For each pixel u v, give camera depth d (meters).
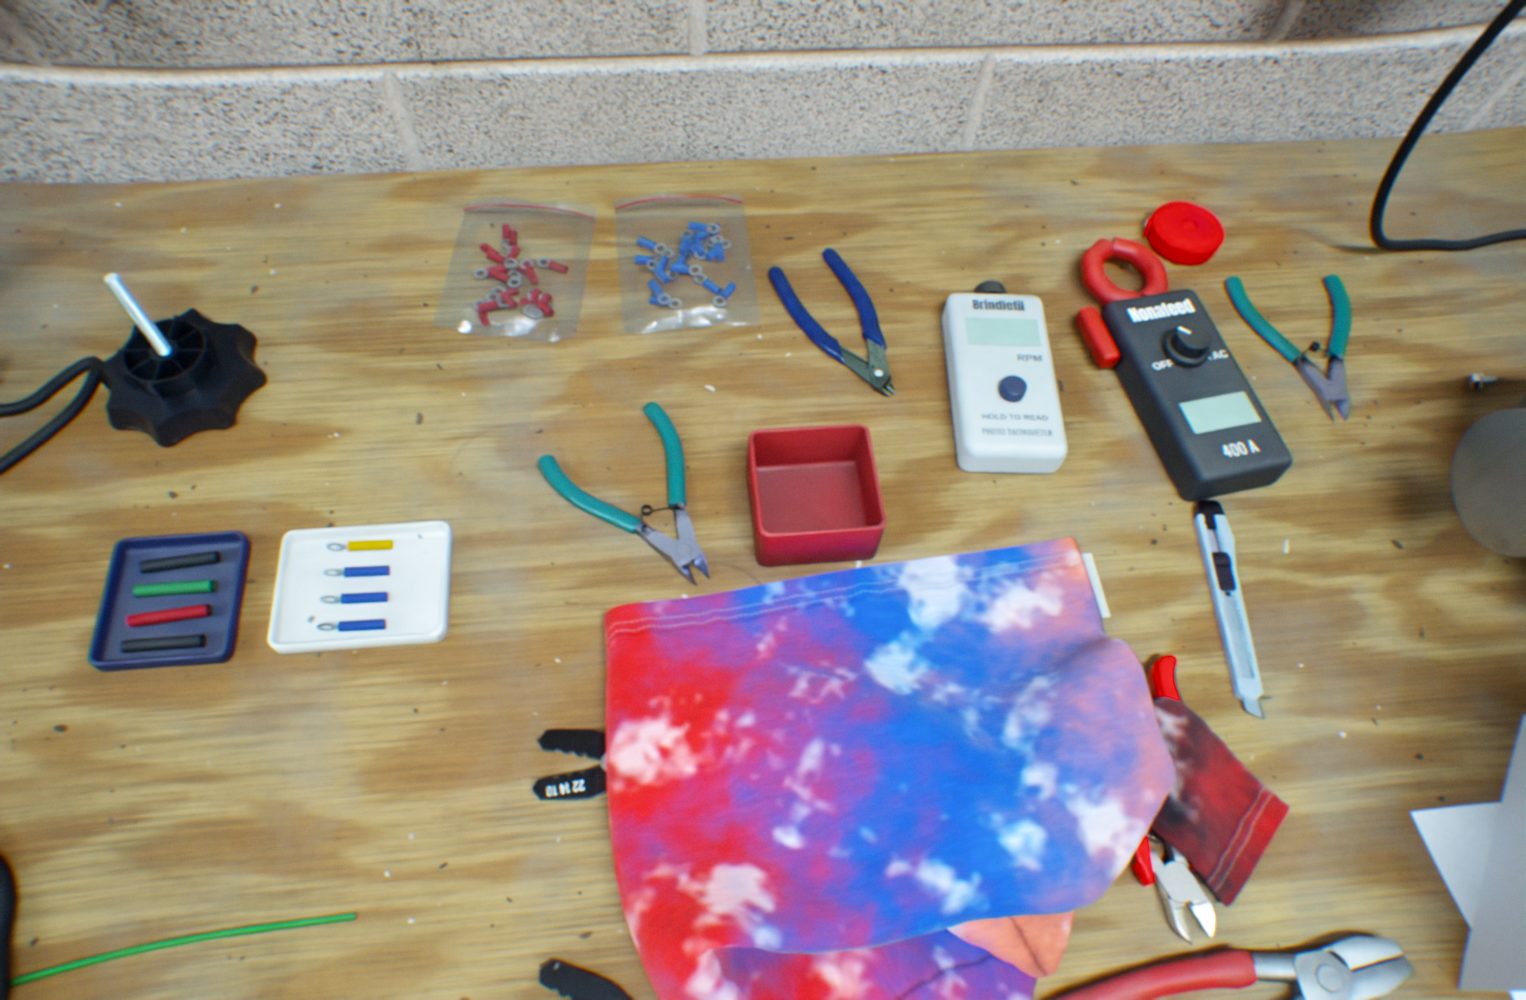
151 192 0.693
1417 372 0.664
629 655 0.520
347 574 0.546
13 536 0.559
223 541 0.559
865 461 0.579
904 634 0.546
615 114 0.705
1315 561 0.589
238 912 0.469
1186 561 0.585
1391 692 0.550
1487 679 0.557
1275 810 0.510
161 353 0.585
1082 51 0.702
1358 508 0.609
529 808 0.499
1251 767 0.526
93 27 0.615
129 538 0.549
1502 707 0.549
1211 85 0.734
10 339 0.626
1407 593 0.581
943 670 0.532
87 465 0.584
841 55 0.686
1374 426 0.640
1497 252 0.722
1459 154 0.773
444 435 0.605
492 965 0.463
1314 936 0.485
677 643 0.533
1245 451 0.589
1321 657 0.559
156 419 0.580
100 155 0.690
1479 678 0.557
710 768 0.490
